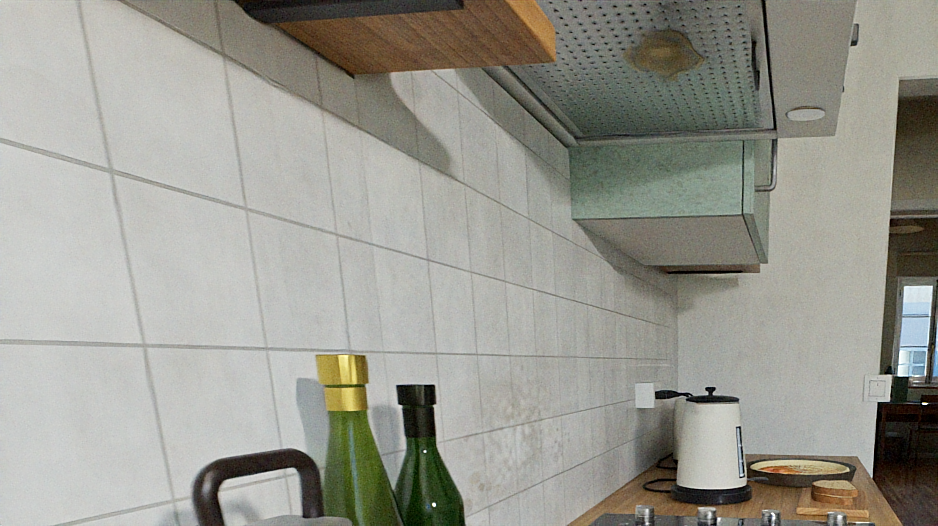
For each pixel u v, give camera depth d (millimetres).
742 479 1427
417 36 524
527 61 567
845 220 2140
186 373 446
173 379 437
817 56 803
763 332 2258
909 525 5058
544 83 892
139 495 417
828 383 2268
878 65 2025
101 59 385
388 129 651
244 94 483
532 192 1003
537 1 689
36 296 357
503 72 851
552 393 1117
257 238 500
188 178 442
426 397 590
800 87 894
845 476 1626
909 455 8695
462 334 810
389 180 656
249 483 501
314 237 558
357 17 495
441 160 748
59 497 372
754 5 695
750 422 2337
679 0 685
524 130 966
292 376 540
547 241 1069
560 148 1110
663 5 695
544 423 1086
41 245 358
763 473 1626
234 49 473
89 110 379
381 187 644
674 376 2267
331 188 576
